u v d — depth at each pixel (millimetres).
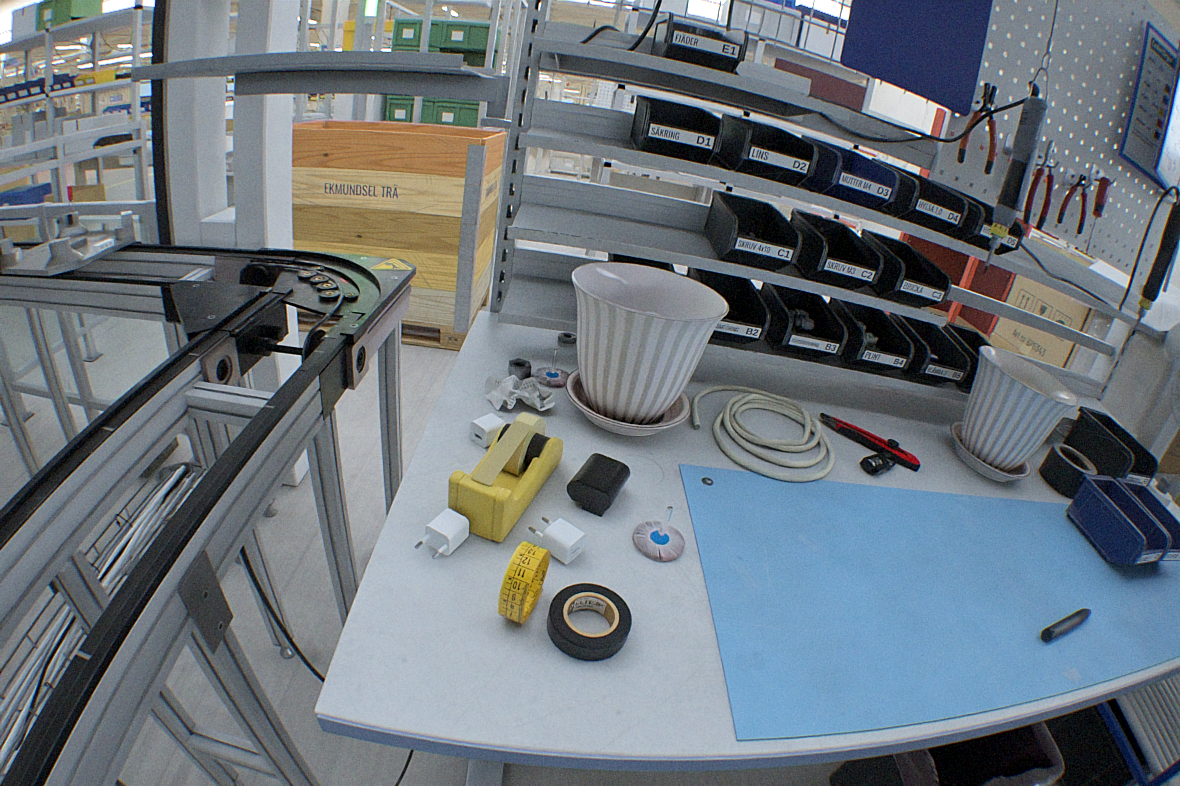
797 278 720
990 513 626
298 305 990
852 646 418
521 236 699
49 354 1331
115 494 570
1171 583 514
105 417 567
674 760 323
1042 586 501
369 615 385
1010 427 656
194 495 508
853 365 841
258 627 1272
